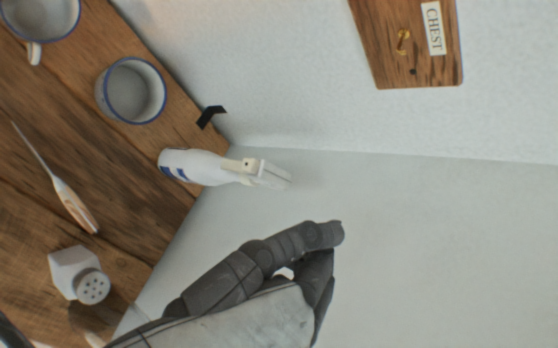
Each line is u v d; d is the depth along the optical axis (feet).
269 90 1.482
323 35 1.092
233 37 1.287
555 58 0.780
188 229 1.833
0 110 1.042
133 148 1.503
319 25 1.064
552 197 1.024
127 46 1.422
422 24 0.841
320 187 1.562
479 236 1.079
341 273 1.245
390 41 0.933
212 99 1.767
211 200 1.896
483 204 1.139
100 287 1.118
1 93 1.037
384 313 1.079
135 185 1.528
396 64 0.994
